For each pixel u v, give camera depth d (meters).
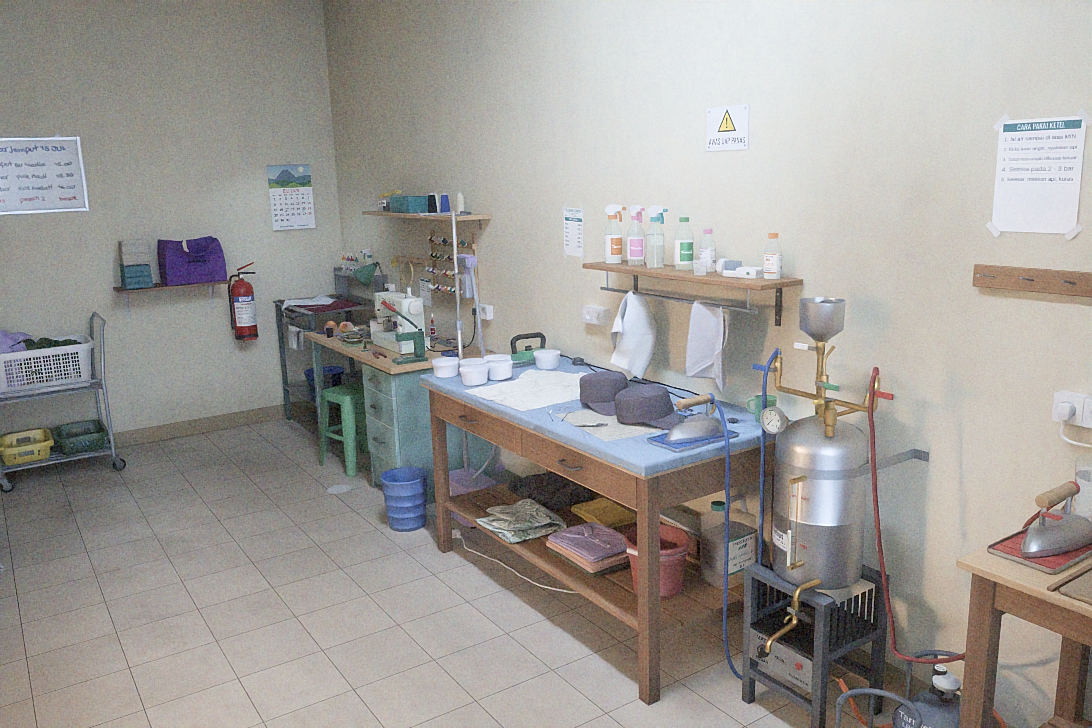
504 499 3.880
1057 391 2.210
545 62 3.854
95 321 5.448
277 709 2.799
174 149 5.540
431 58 4.729
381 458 4.621
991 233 2.293
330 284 6.254
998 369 2.331
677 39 3.154
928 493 2.562
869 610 2.561
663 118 3.275
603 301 3.751
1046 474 2.263
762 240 2.955
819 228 2.752
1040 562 1.866
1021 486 2.324
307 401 6.292
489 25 4.194
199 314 5.787
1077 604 1.701
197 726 2.725
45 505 4.655
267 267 5.986
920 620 2.648
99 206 5.357
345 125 5.878
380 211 5.256
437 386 3.632
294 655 3.113
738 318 3.101
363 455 5.317
